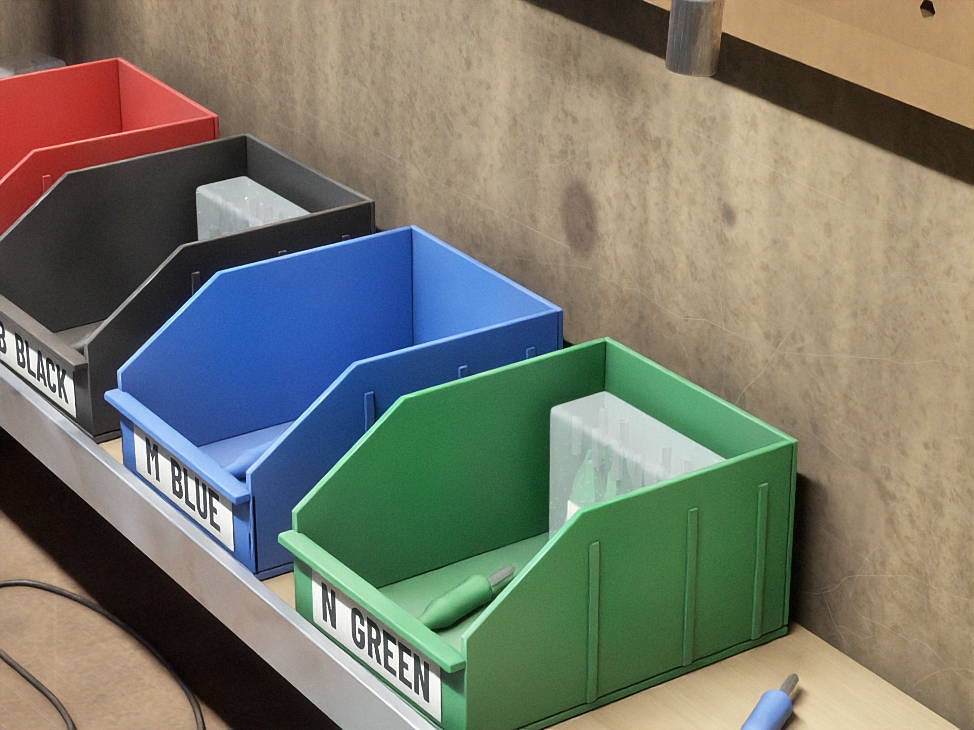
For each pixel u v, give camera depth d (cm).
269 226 101.7
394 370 90.4
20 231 106.9
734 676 84.4
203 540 91.1
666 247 90.0
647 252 91.1
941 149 76.7
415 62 101.7
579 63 92.0
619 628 81.9
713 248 87.7
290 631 85.9
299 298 99.6
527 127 95.9
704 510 82.3
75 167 111.2
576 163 93.6
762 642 86.2
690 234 88.6
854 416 83.3
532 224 97.1
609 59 90.3
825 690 83.6
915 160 77.8
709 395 87.0
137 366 96.4
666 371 88.8
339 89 107.5
